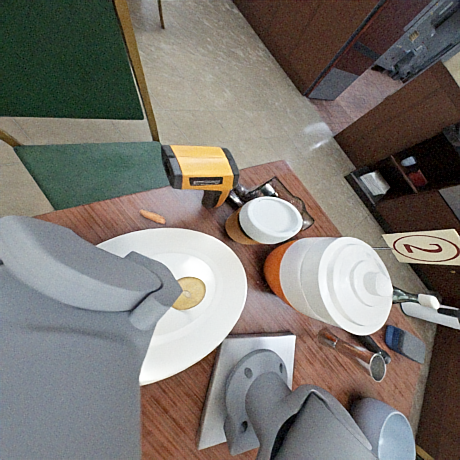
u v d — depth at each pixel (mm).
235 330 232
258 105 1662
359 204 1974
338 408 143
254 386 185
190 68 1383
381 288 164
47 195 393
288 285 194
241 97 1577
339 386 279
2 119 738
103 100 386
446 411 1308
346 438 120
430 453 1164
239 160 1313
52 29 263
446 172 1645
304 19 1737
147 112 466
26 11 239
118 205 214
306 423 136
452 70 1309
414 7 1514
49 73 308
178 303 197
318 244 199
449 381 1456
